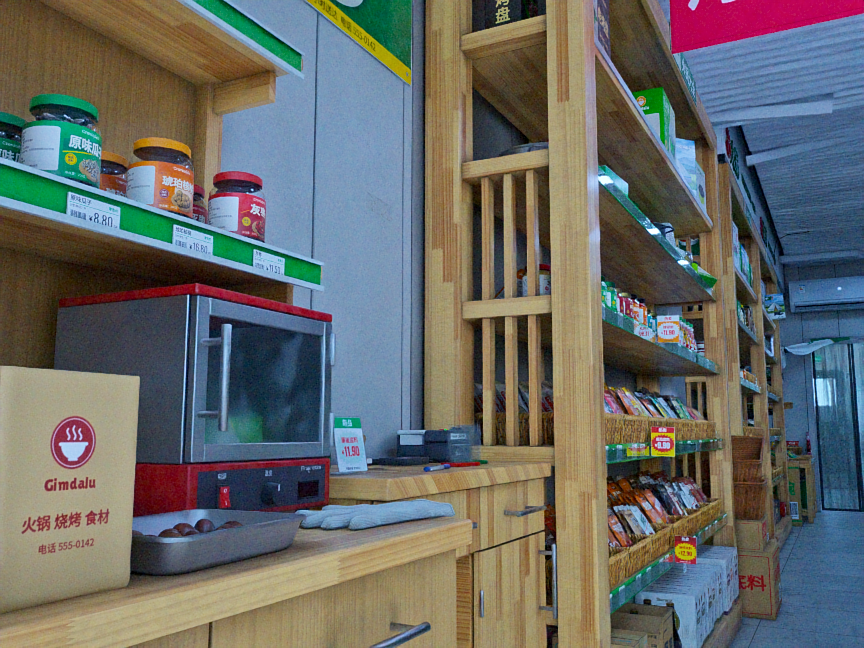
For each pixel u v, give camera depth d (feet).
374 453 6.416
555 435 6.536
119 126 4.171
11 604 1.807
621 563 7.319
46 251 3.604
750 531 13.829
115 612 1.898
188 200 3.508
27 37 3.719
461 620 5.193
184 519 2.930
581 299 6.574
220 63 4.417
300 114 5.792
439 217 7.316
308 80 5.909
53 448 1.931
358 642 2.929
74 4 3.811
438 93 7.485
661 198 12.321
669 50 10.739
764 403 21.240
